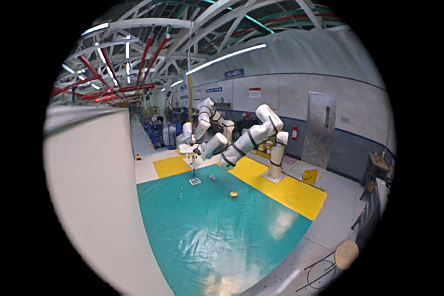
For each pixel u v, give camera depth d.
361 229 0.596
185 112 9.188
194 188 1.084
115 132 0.524
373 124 1.453
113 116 0.493
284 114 3.844
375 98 1.198
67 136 0.091
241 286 0.323
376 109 1.261
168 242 0.561
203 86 7.281
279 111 3.970
